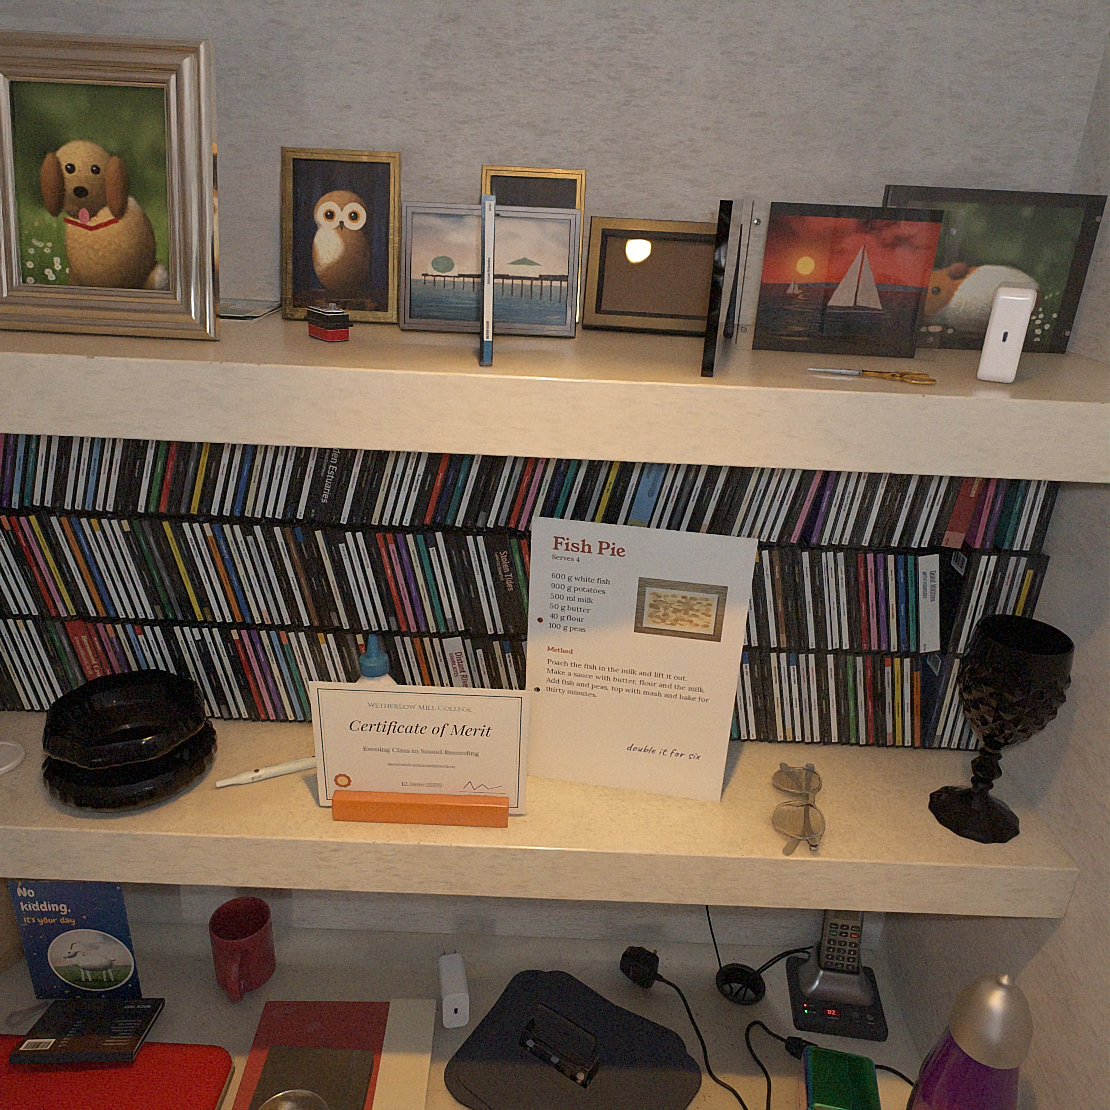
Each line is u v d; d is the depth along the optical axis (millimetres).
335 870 858
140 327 733
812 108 896
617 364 729
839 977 1226
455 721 835
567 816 890
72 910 1138
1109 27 867
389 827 863
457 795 870
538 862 853
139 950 1279
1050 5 860
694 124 902
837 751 1014
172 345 718
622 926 1328
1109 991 805
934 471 696
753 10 863
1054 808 902
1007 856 865
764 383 685
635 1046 1161
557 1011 1204
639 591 843
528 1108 1077
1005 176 920
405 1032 1146
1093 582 855
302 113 900
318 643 975
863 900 869
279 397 676
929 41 872
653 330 877
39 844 847
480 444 690
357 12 865
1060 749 896
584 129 905
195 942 1296
